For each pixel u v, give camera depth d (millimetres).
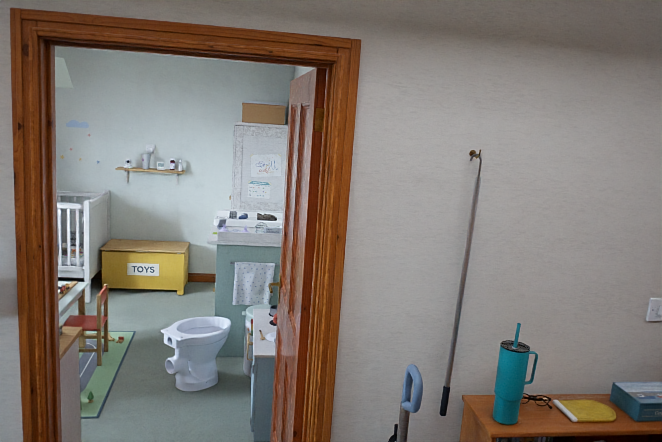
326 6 1683
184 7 1628
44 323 1742
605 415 1864
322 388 1902
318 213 1849
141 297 5420
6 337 1733
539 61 1808
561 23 1795
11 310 1720
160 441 3094
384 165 1800
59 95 5515
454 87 1785
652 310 2034
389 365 1935
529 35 1787
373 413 1962
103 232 5602
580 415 1853
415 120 1787
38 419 1781
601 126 1881
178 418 3340
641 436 2106
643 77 1869
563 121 1858
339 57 1704
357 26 1707
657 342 2074
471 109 1806
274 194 5140
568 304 1990
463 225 1877
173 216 5895
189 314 5065
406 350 1934
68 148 5620
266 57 1689
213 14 1643
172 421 3303
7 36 1575
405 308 1904
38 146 1632
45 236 1704
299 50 1682
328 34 1699
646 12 1828
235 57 1720
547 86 1828
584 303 1998
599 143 1891
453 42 1757
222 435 3199
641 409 1850
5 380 1758
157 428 3218
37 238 1678
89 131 5619
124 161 5721
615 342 2048
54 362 1817
